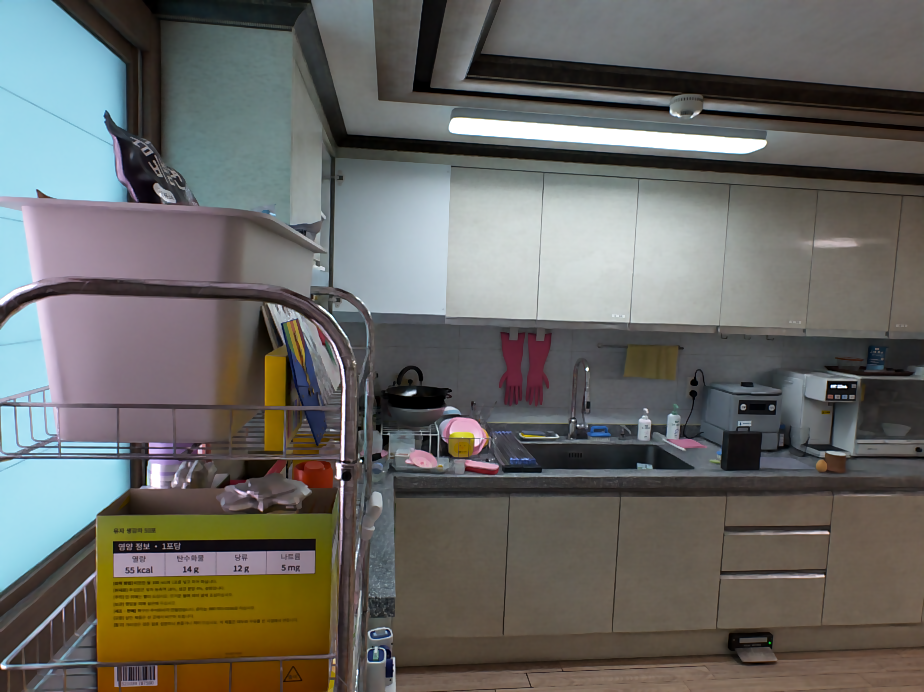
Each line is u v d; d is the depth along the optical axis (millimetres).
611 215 2701
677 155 2633
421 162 2580
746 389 2868
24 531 959
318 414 583
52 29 998
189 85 1372
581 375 3076
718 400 2985
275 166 1411
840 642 2702
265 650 528
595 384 3090
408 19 1383
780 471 2583
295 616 529
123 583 509
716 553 2527
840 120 2067
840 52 1618
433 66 1693
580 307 2723
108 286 454
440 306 2604
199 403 526
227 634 523
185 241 502
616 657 2577
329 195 2510
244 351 561
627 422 3130
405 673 2428
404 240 2560
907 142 2290
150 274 503
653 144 2259
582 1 1393
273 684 532
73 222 489
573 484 2401
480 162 2610
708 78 1812
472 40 1485
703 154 2597
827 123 2063
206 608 519
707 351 3147
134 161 522
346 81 1850
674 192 2726
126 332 509
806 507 2558
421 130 2382
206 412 528
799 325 2860
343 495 490
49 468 1026
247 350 573
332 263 2553
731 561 2539
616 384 3103
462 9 1324
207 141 1388
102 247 495
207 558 515
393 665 1253
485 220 2635
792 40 1556
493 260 2656
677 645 2606
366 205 2527
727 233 2774
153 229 497
